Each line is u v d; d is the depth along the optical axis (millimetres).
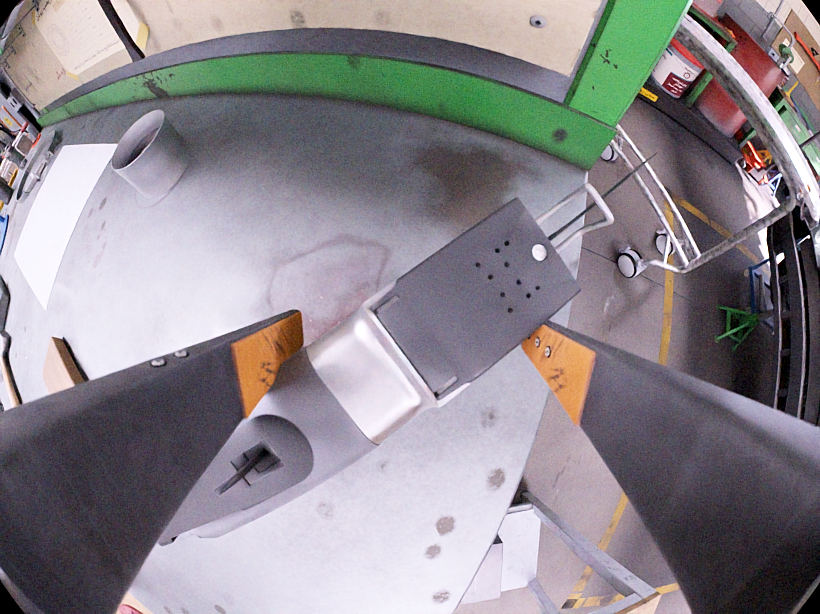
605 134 204
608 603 789
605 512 929
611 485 957
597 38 137
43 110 293
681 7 71
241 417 70
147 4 115
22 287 235
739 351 1061
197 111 282
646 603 229
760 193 1341
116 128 294
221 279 230
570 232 238
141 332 220
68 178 277
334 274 230
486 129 258
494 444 202
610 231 1202
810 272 427
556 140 237
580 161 247
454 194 245
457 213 241
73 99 271
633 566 839
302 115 270
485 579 680
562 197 246
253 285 229
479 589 670
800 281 467
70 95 271
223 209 246
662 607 715
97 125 306
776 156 336
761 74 570
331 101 274
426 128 263
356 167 252
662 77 1218
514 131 248
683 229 926
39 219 264
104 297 228
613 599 793
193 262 234
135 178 215
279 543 182
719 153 1362
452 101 239
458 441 203
